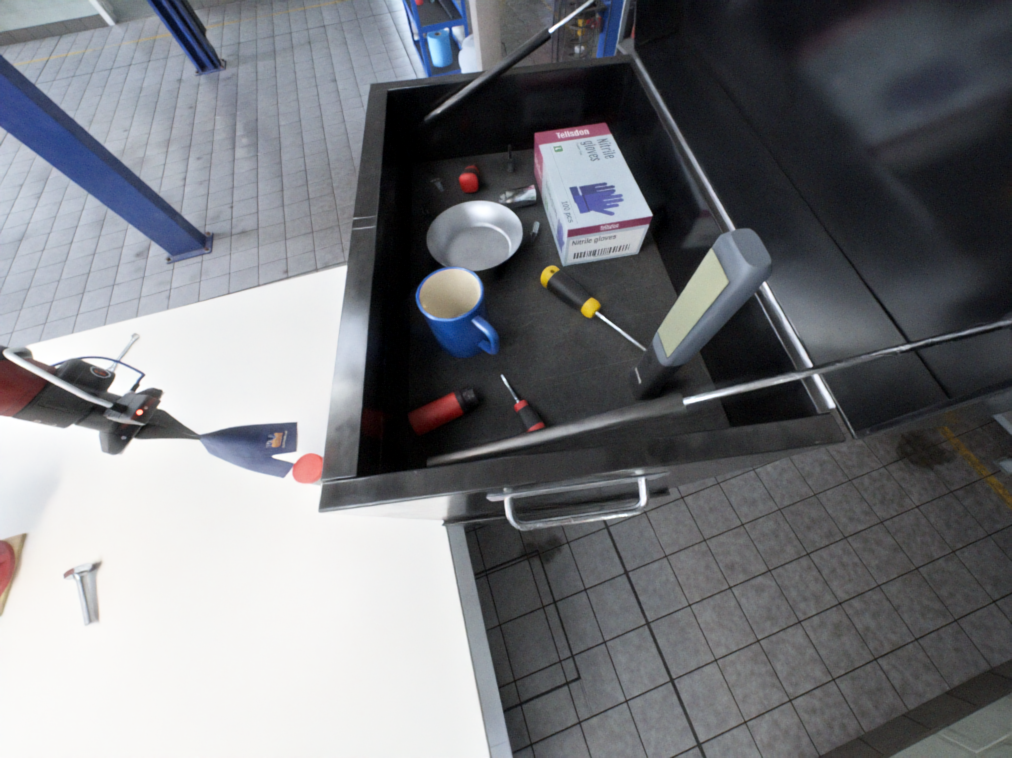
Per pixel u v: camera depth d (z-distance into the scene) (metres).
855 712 1.228
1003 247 0.209
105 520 0.883
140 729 0.701
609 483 0.331
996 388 0.168
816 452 1.626
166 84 3.440
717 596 1.395
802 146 0.347
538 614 1.394
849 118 0.289
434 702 0.700
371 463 0.309
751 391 0.364
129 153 2.940
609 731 1.233
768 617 1.358
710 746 1.205
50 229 2.552
